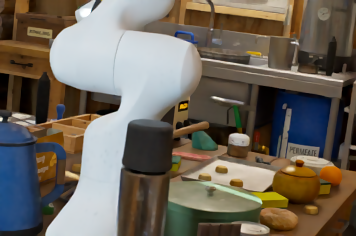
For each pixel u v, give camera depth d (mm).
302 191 1693
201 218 1301
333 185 1921
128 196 1076
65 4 4620
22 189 1264
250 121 3482
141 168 1063
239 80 3453
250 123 3483
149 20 1259
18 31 4247
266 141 4198
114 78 1174
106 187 1198
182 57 1155
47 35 4170
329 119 3336
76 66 1183
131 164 1069
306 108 3512
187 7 4202
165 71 1152
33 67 3912
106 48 1172
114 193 1198
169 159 1083
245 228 1243
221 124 3879
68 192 1603
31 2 4517
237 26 4190
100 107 4415
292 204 1714
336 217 1714
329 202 1767
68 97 4684
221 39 4063
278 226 1502
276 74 3379
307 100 3511
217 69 3490
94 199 1198
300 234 1494
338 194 1853
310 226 1556
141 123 1075
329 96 3294
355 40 3934
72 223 1170
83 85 1205
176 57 1154
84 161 1220
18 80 4462
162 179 1076
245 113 3521
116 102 3779
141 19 1247
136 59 1159
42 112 2349
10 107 4447
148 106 1173
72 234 1155
